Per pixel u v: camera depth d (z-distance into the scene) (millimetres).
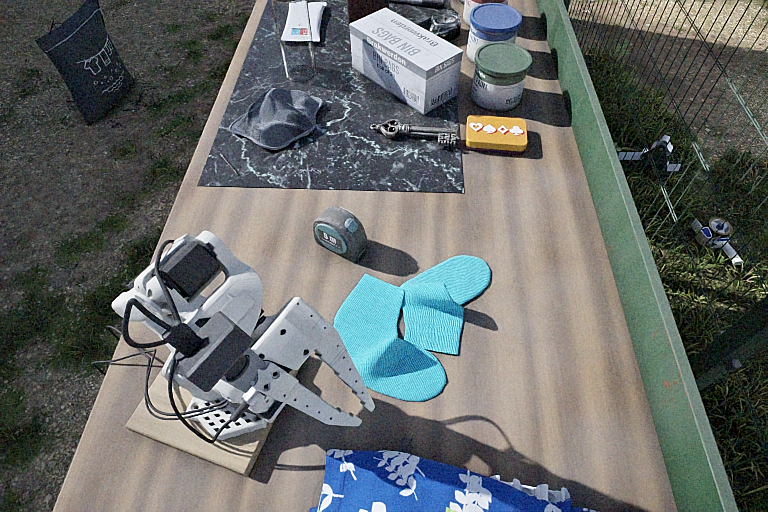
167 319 441
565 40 892
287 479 513
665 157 1928
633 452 528
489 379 578
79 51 2016
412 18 1064
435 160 797
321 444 534
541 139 829
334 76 936
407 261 679
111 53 2160
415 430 543
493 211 733
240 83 924
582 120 796
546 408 557
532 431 542
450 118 861
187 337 257
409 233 709
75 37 2000
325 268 673
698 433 463
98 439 537
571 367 586
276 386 320
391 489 482
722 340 1237
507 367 586
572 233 708
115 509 495
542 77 935
